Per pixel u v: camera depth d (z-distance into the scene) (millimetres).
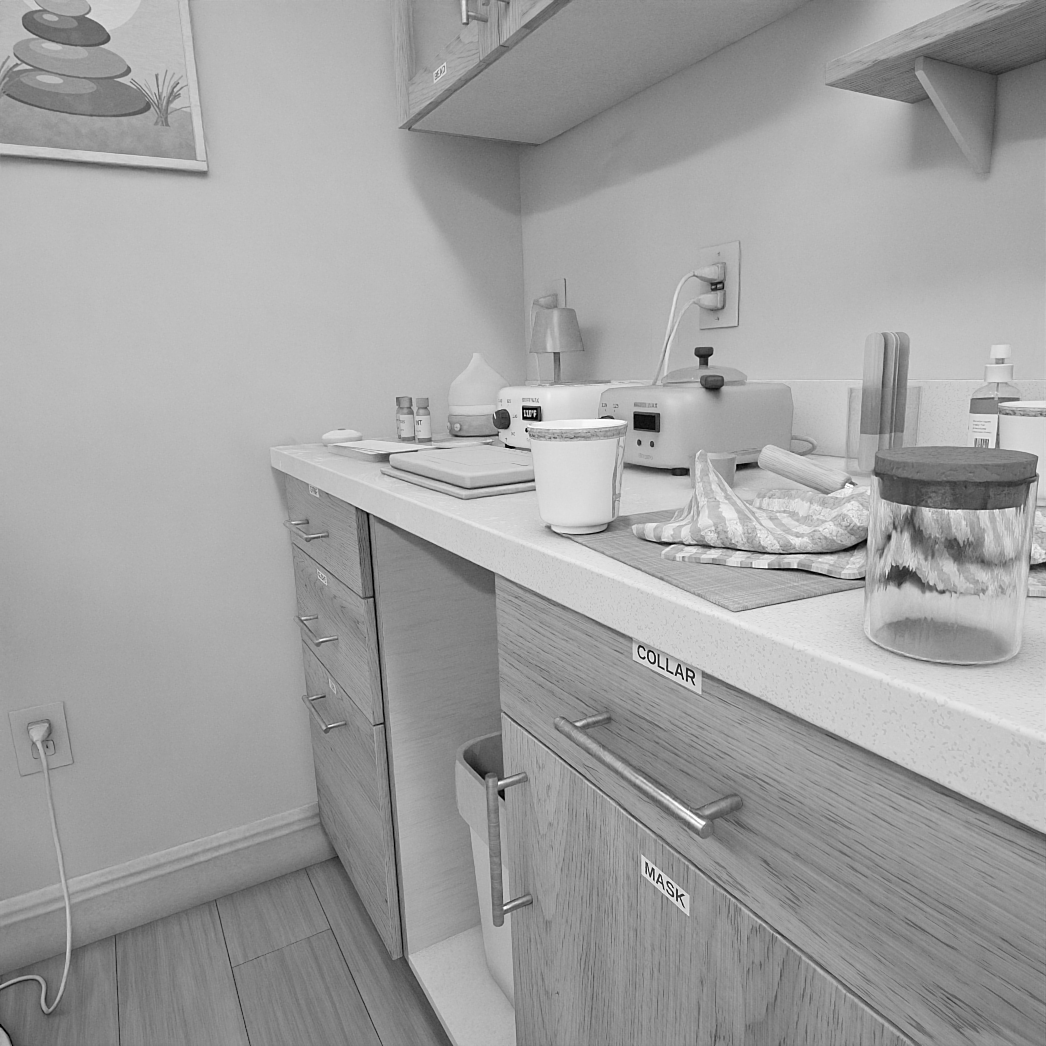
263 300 1382
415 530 784
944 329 851
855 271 938
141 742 1400
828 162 951
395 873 1175
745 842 437
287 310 1405
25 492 1247
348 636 1170
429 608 1107
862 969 374
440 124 1358
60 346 1238
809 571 463
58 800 1346
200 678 1435
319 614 1325
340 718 1291
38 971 1336
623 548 538
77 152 1194
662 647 446
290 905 1477
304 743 1559
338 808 1403
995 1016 316
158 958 1355
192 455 1364
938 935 335
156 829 1439
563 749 613
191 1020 1222
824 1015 401
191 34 1245
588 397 1091
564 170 1450
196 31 1262
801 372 1030
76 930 1383
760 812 423
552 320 1347
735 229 1098
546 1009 710
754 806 426
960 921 324
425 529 759
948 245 835
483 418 1431
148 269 1283
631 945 562
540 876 683
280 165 1359
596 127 1348
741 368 1124
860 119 906
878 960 365
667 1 924
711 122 1111
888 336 796
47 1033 1208
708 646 410
